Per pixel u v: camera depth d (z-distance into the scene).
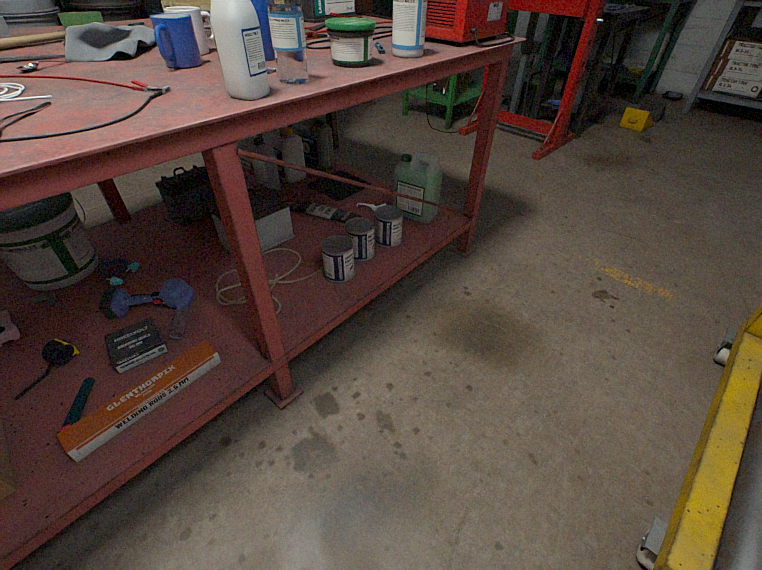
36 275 1.241
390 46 1.127
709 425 1.000
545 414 1.201
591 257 1.833
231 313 1.228
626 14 2.609
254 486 1.023
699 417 1.205
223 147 0.697
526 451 1.110
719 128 3.275
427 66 0.965
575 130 3.006
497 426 1.167
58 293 1.281
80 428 0.880
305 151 1.989
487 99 1.393
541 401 1.236
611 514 0.990
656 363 1.362
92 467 0.859
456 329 1.464
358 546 0.925
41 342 1.123
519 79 3.112
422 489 1.026
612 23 2.547
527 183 2.412
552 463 1.086
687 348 1.417
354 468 1.064
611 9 2.550
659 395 1.262
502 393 1.255
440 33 1.146
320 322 1.206
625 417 1.199
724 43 3.249
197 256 1.449
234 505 0.987
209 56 0.973
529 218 2.092
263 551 0.913
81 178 0.552
